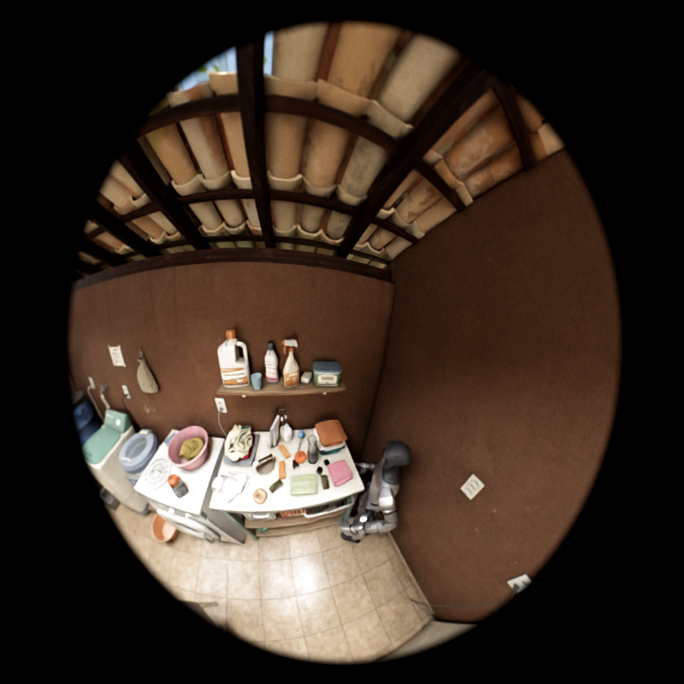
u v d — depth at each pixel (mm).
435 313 698
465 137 174
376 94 144
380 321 1077
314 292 853
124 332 321
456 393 559
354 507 1091
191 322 597
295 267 771
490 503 259
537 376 223
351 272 959
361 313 1003
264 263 700
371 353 1125
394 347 1053
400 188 459
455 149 232
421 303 795
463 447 471
